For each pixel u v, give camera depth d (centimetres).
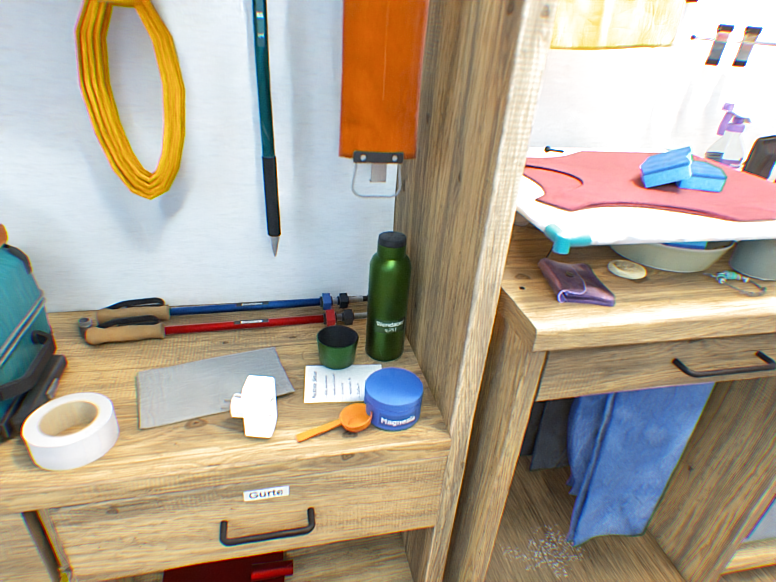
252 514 82.5
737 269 85.5
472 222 69.8
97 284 107.9
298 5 90.3
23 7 82.2
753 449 109.9
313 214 110.6
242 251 111.3
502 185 63.0
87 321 99.5
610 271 82.9
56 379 85.3
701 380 83.2
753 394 109.1
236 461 76.5
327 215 111.4
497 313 80.9
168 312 106.5
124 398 86.8
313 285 119.5
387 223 115.6
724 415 116.4
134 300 109.0
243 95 95.6
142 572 83.7
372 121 65.3
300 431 82.7
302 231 112.0
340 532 90.0
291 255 114.3
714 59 107.2
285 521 85.2
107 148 85.4
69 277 105.9
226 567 115.0
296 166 104.5
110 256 105.5
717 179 81.8
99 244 103.8
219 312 109.8
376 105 64.3
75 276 106.0
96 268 106.2
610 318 69.5
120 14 85.4
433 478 88.1
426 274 92.1
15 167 93.5
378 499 87.7
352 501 86.4
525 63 56.0
